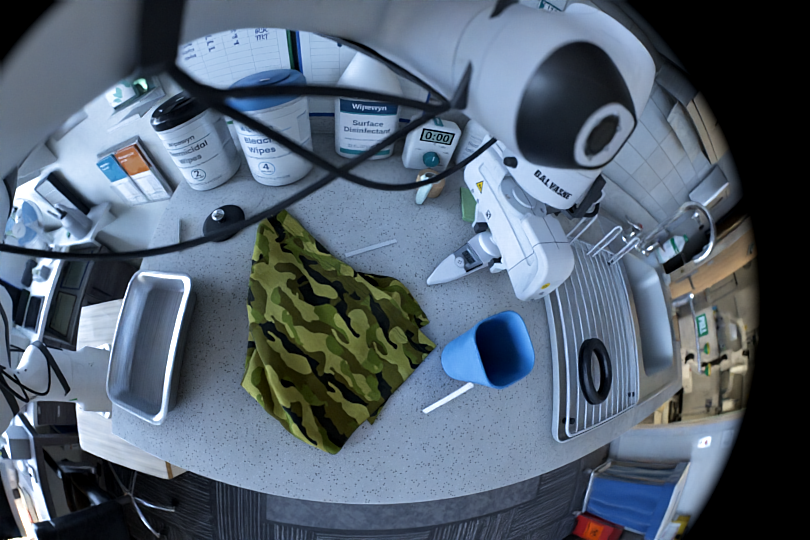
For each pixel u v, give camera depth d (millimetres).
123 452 320
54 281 530
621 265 321
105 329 413
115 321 421
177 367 251
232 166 348
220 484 920
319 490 218
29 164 184
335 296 271
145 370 255
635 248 348
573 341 265
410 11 62
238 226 125
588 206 128
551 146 64
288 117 241
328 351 252
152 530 664
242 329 279
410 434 240
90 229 524
